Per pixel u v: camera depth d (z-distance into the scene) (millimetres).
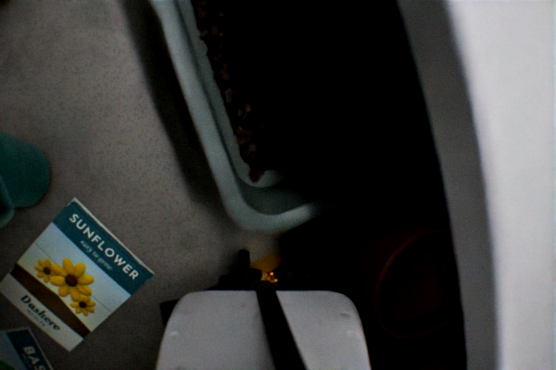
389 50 231
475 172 86
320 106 226
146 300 288
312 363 147
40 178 218
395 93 240
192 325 175
